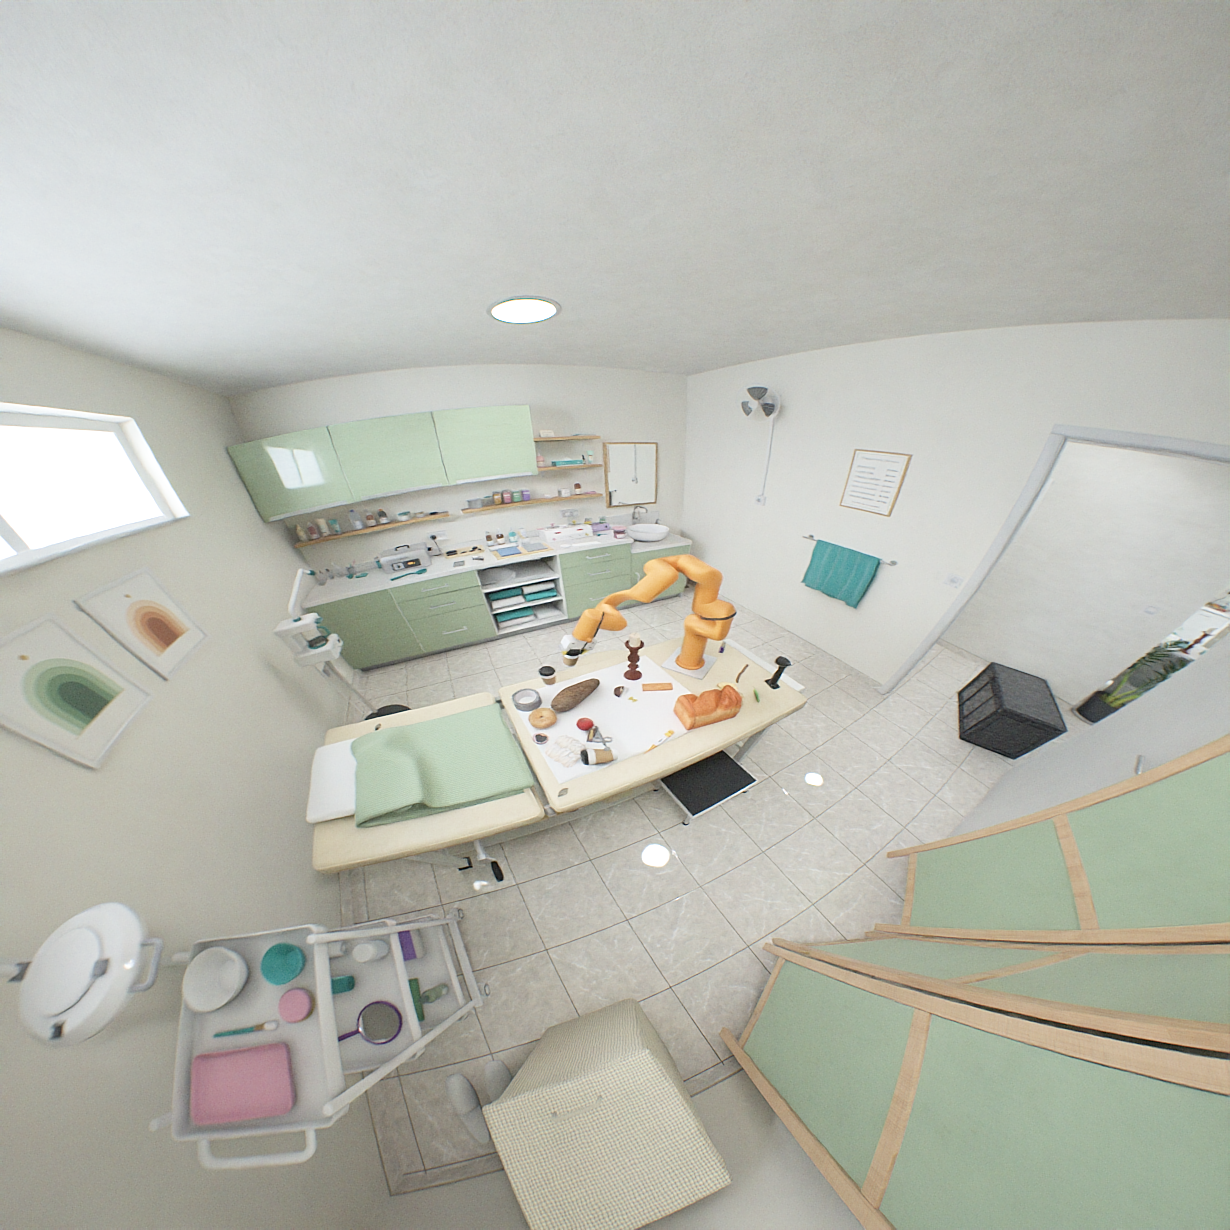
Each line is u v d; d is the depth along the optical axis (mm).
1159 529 726
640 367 1930
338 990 363
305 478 1468
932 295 522
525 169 239
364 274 515
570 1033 426
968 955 294
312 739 1345
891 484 1350
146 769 493
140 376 577
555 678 1278
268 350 810
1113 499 884
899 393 1068
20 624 303
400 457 1637
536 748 1019
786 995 430
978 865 528
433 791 827
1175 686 439
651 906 900
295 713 1311
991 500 968
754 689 1205
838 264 493
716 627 1126
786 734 1649
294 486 1466
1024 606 1542
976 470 967
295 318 648
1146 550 812
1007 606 1653
